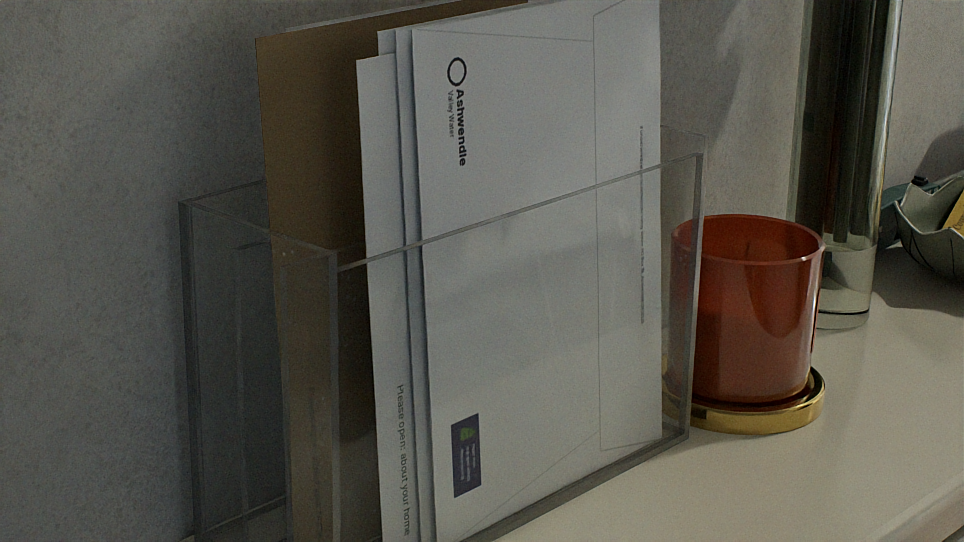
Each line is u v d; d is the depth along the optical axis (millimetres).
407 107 657
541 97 711
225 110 690
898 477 799
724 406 842
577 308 757
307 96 652
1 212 621
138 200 668
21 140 619
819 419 860
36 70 617
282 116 645
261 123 638
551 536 738
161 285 688
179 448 718
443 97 667
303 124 653
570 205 739
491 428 727
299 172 656
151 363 694
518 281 722
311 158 659
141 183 667
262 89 635
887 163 1138
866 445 831
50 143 629
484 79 683
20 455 655
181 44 664
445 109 669
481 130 687
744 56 971
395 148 659
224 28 678
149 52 653
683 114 940
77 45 628
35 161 626
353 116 672
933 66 1152
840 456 819
